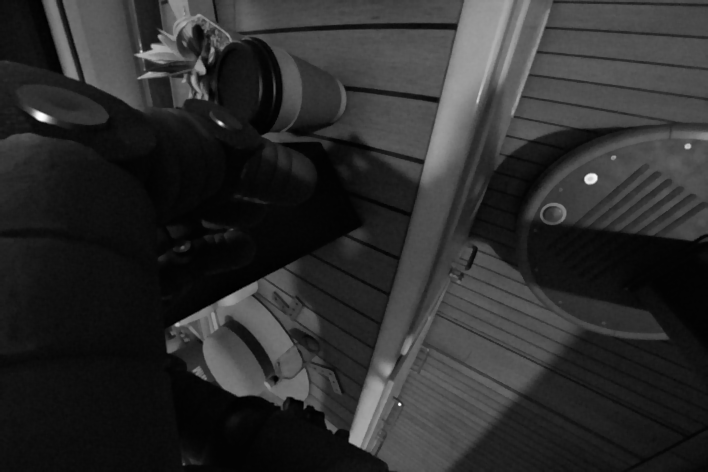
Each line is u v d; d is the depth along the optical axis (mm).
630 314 449
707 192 339
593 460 805
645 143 362
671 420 631
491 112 230
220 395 66
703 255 346
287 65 158
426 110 197
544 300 536
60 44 321
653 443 675
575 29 493
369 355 347
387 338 322
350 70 219
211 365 499
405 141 216
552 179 455
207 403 62
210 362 491
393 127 217
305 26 226
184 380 66
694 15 395
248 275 162
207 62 202
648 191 379
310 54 234
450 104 189
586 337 695
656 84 454
